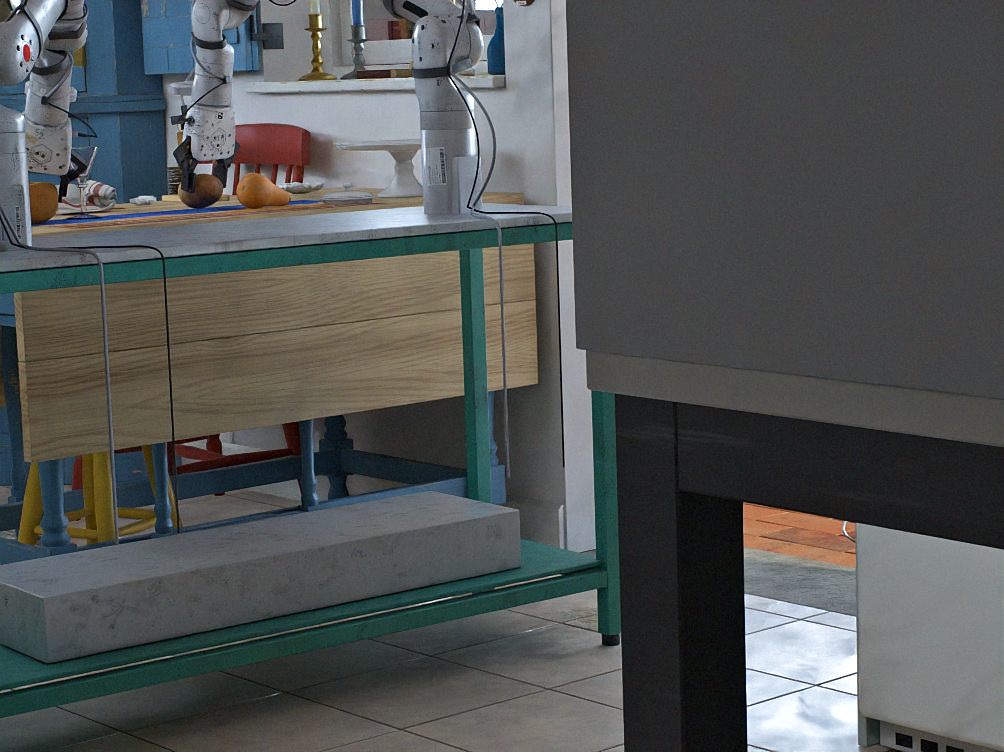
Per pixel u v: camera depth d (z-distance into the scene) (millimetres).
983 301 934
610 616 3843
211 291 4008
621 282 1111
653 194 1085
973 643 3021
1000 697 2997
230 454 5461
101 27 5422
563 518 4572
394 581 3647
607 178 1110
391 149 4388
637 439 1139
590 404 4590
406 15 3858
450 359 4382
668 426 1120
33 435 3798
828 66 987
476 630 3997
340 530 3671
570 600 4196
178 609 3406
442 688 3631
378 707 3535
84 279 3185
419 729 3410
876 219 975
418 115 4783
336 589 3579
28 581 3375
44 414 3809
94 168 5471
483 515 3754
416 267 4308
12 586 3349
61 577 3394
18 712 3182
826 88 990
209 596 3437
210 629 3443
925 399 973
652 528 1138
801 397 1031
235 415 4063
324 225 3592
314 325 4162
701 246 1063
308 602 3548
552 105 4457
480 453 4102
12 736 3446
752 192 1033
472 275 4055
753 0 1019
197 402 4008
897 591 3112
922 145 950
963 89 930
